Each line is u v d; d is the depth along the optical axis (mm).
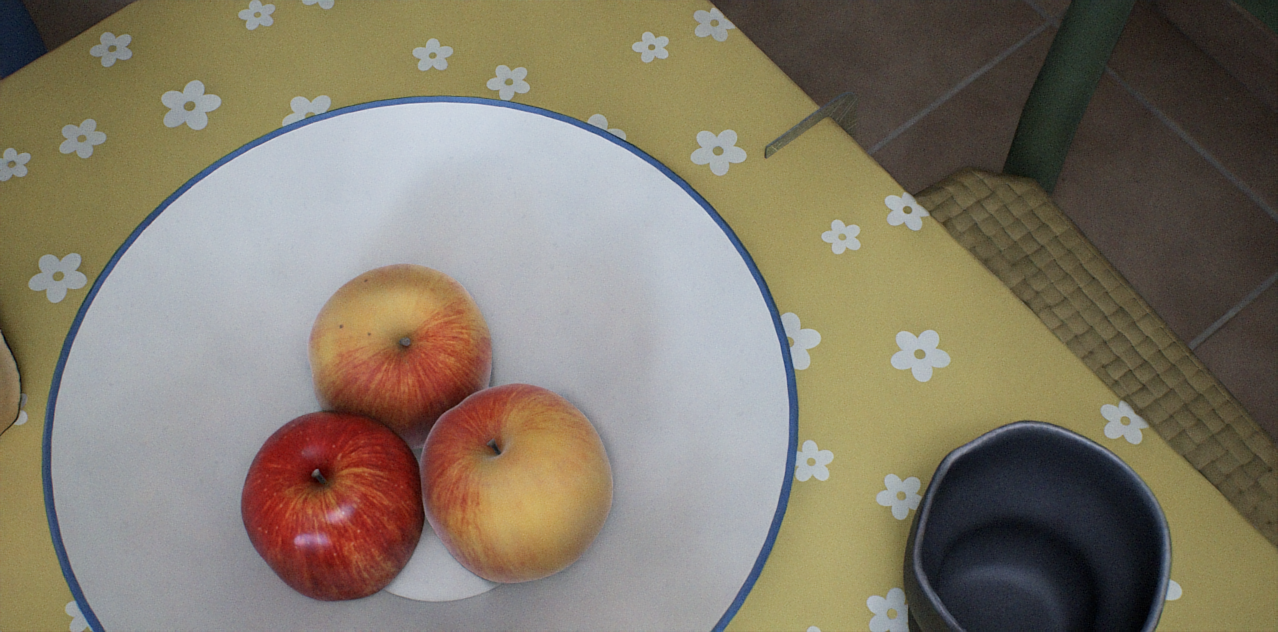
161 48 814
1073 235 1113
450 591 684
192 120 796
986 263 1106
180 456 664
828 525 705
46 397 733
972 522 650
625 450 685
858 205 774
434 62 810
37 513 709
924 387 733
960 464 622
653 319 686
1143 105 1701
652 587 633
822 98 1706
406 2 826
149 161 786
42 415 729
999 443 624
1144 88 1710
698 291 675
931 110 1702
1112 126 1690
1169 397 1062
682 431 667
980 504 647
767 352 650
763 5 1758
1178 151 1677
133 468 648
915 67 1723
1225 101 1703
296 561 623
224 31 819
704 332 671
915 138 1685
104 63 811
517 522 625
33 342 744
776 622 687
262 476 627
